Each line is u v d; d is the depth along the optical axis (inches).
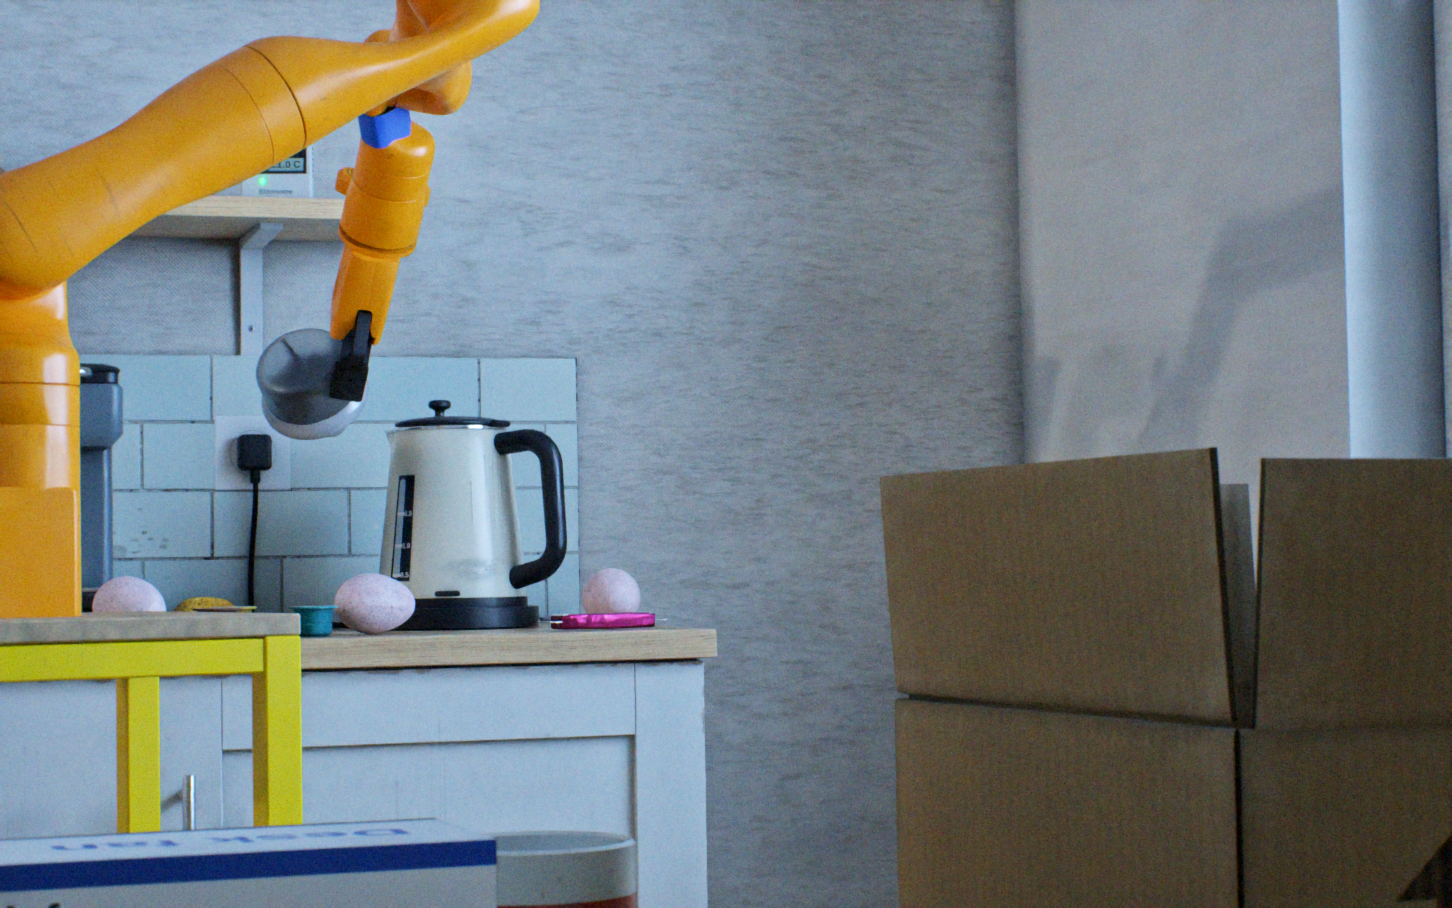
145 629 74.33
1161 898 37.03
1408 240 103.00
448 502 109.44
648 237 123.75
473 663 100.17
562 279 122.36
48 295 80.41
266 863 32.48
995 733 41.60
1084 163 123.01
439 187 120.75
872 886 125.73
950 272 128.44
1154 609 37.01
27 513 77.25
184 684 97.31
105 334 115.81
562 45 122.88
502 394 120.89
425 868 33.15
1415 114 103.36
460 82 96.43
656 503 123.28
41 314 80.15
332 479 118.29
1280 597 35.40
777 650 124.80
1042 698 40.22
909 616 44.26
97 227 78.22
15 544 77.03
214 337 117.27
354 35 119.85
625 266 123.34
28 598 77.15
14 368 77.35
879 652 126.39
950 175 128.68
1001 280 129.27
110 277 115.99
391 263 100.75
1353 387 101.93
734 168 125.23
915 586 43.97
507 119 121.90
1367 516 35.79
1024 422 129.16
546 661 101.06
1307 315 104.68
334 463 118.35
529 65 122.34
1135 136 118.26
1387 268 102.65
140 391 115.84
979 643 41.98
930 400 127.81
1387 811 36.09
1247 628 47.60
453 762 100.62
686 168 124.49
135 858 31.96
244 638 76.52
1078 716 39.26
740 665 124.19
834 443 126.17
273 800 76.07
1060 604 39.47
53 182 77.64
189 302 117.00
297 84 81.28
